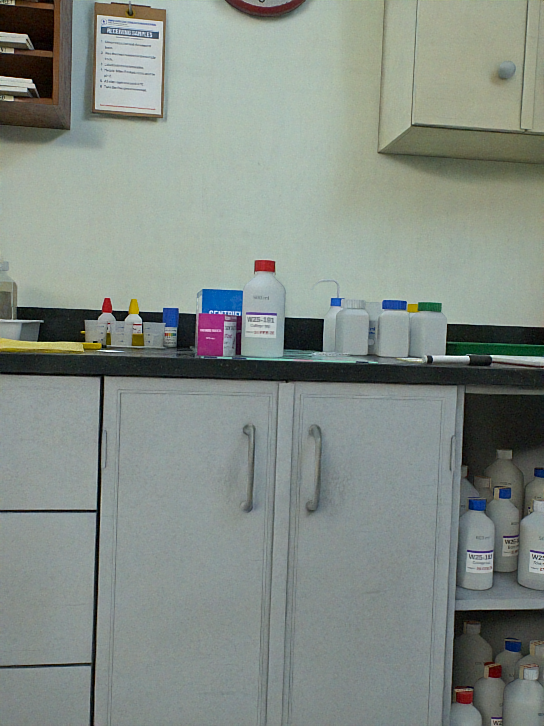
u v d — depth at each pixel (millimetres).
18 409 1190
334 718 1292
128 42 1730
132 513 1224
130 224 1773
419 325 1646
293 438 1257
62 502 1207
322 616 1279
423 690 1312
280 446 1250
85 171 1753
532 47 1608
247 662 1265
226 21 1782
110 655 1229
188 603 1245
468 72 1595
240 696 1266
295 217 1829
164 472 1228
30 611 1209
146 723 1245
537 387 1336
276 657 1267
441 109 1590
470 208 1892
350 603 1286
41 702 1218
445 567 1307
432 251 1884
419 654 1308
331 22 1818
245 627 1261
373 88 1841
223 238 1806
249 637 1263
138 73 1736
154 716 1246
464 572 1425
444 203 1882
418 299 1885
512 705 1467
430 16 1577
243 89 1796
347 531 1278
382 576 1291
